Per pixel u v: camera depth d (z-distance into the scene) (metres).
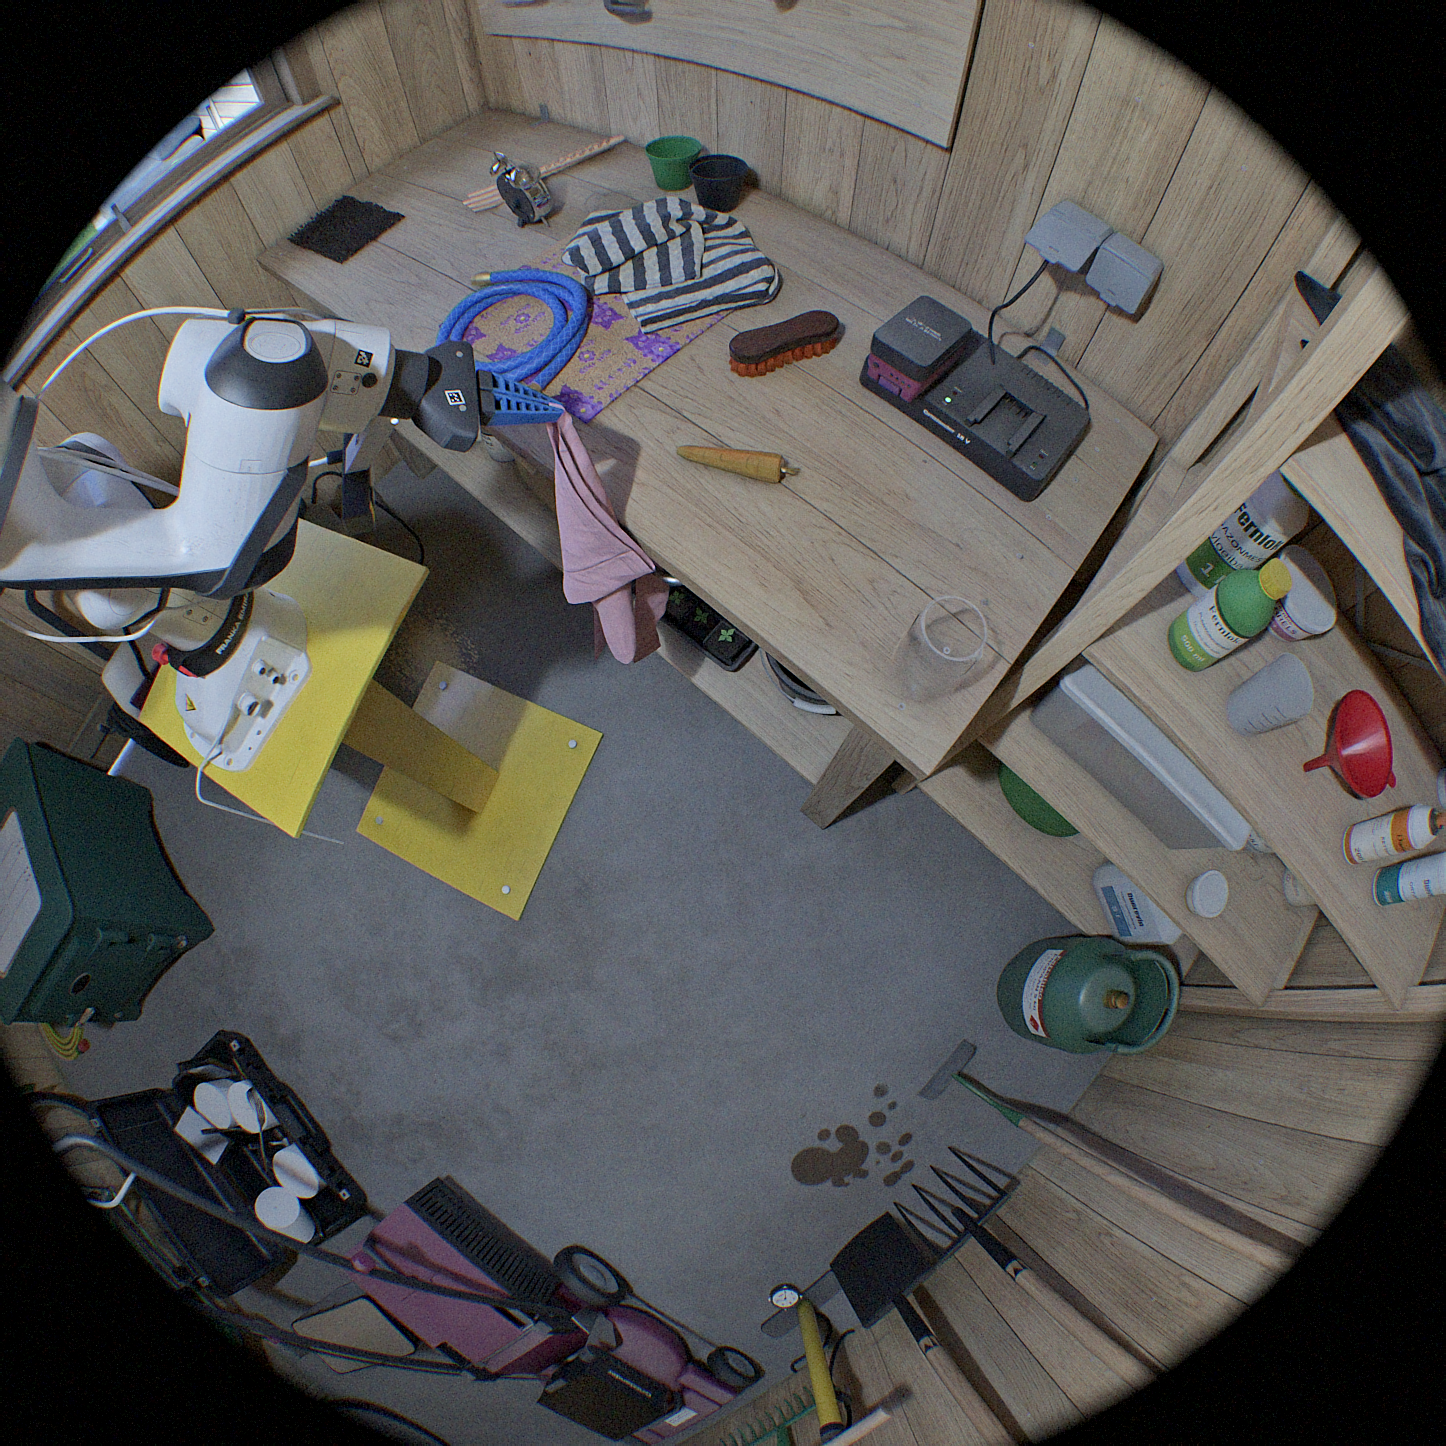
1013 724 1.088
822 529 0.778
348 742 0.951
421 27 0.795
